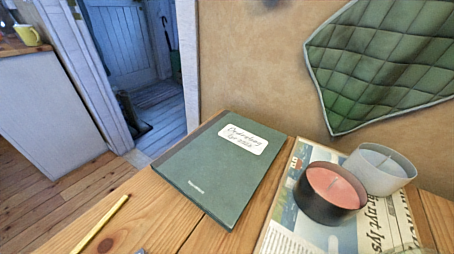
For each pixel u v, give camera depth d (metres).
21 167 1.288
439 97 0.203
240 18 0.296
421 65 0.199
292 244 0.173
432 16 0.166
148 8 2.090
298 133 0.349
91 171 1.288
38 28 0.929
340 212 0.166
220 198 0.207
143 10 2.131
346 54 0.236
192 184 0.221
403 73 0.206
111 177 1.254
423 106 0.214
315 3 0.230
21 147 0.987
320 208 0.175
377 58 0.207
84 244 0.171
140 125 1.669
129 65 2.273
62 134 1.133
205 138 0.294
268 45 0.293
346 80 0.245
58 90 1.022
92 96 1.053
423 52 0.189
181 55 0.409
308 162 0.263
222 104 0.430
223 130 0.314
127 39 2.119
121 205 0.206
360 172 0.219
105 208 0.205
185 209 0.208
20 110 0.922
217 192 0.213
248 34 0.303
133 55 2.263
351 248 0.173
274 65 0.305
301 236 0.180
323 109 0.285
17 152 1.401
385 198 0.221
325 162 0.208
